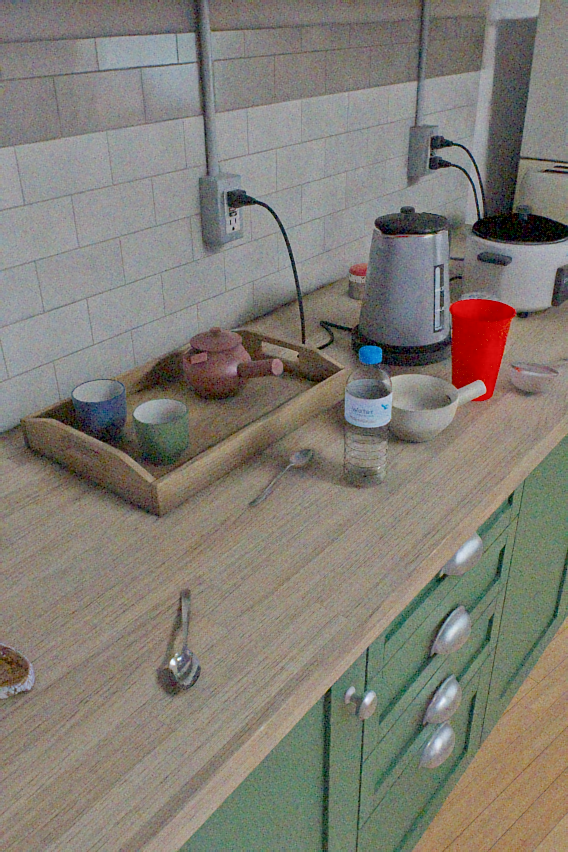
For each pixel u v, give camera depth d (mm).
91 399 1051
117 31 1034
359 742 943
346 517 890
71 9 972
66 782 592
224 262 1335
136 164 1120
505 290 1403
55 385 1124
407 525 874
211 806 605
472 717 1370
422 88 1650
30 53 940
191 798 578
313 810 912
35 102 965
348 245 1628
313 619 744
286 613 752
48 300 1070
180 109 1154
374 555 828
